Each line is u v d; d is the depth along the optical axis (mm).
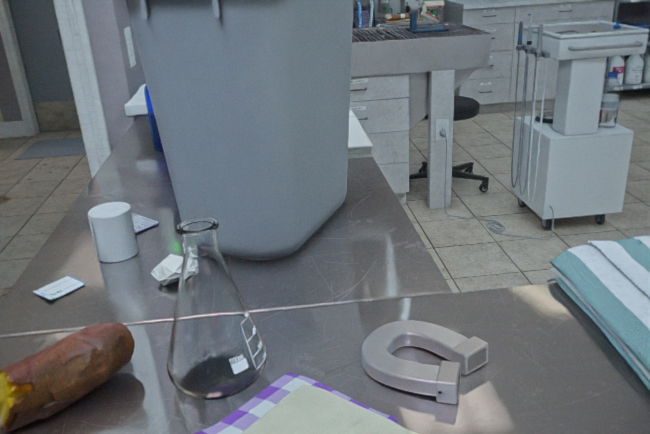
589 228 3078
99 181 1285
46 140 5197
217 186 868
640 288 702
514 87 5131
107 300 827
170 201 1156
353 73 3082
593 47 2614
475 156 4218
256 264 900
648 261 759
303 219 922
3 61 5132
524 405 597
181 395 638
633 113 5021
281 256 916
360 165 1291
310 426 568
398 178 3350
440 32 3278
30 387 596
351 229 996
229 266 899
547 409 590
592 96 2771
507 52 5010
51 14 5098
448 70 3117
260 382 650
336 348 699
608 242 808
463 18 4868
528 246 2932
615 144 2864
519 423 575
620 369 639
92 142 1864
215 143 836
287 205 877
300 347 704
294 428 566
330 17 895
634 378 625
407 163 3321
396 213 1046
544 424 572
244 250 903
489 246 2954
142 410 619
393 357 645
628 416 576
